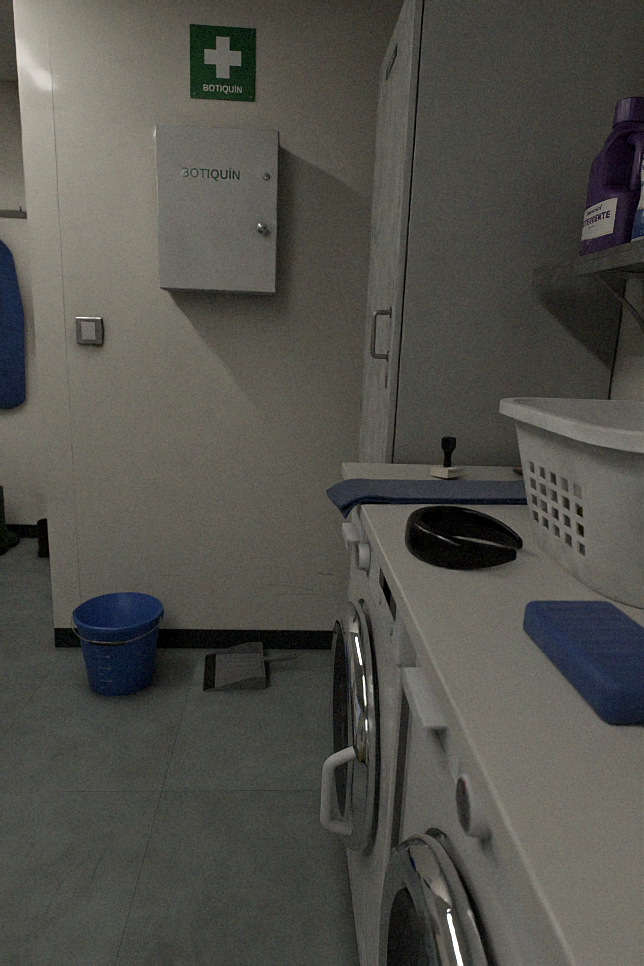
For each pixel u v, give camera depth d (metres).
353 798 0.998
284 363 2.112
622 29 1.267
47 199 1.953
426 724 0.660
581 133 1.308
